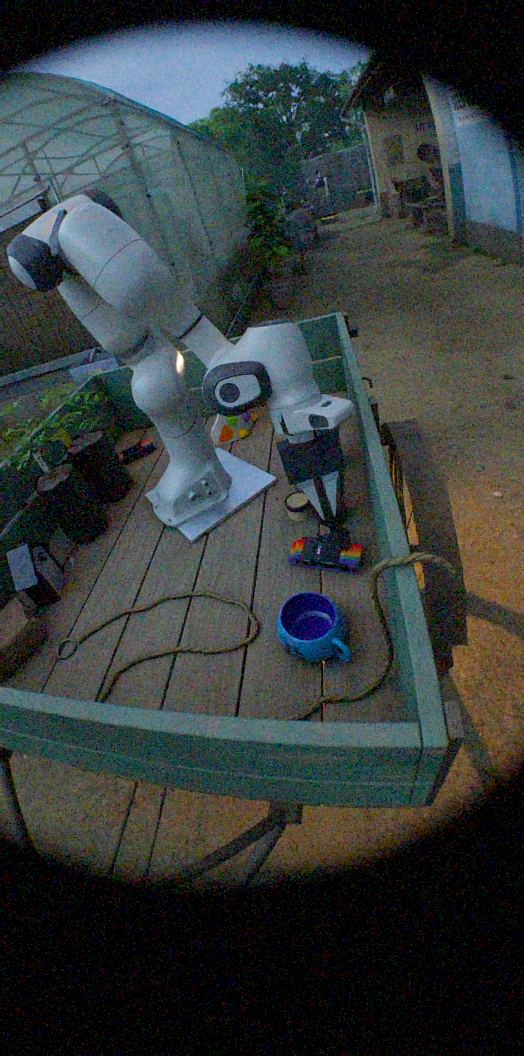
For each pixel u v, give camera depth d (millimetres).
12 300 2829
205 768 399
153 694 618
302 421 593
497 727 823
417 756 270
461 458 1637
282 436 1147
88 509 980
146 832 871
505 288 3080
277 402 602
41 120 2093
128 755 418
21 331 2985
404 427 879
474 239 4364
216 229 3920
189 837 839
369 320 3363
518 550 1199
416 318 3085
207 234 3515
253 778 383
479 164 3627
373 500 658
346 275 5018
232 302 4055
